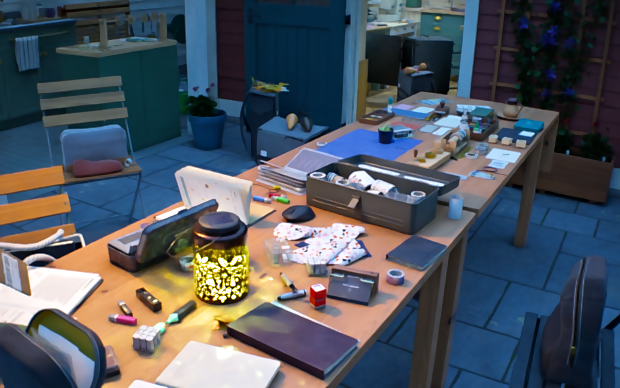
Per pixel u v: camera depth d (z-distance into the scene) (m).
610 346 1.550
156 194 3.704
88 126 4.288
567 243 3.177
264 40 4.700
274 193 1.738
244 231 1.176
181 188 1.610
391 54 6.079
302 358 1.007
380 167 1.871
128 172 2.773
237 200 1.510
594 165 3.626
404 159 2.105
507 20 3.870
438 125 2.560
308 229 1.531
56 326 0.926
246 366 0.987
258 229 1.533
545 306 2.572
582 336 1.330
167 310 1.169
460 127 2.388
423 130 2.464
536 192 3.900
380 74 6.221
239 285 1.197
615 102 3.671
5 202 3.422
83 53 4.072
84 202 3.568
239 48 5.077
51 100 2.843
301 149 2.184
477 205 1.720
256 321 1.110
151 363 1.011
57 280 1.242
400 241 1.487
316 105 4.703
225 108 5.349
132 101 4.378
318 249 1.402
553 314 1.565
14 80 4.957
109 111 2.964
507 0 3.821
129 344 1.059
